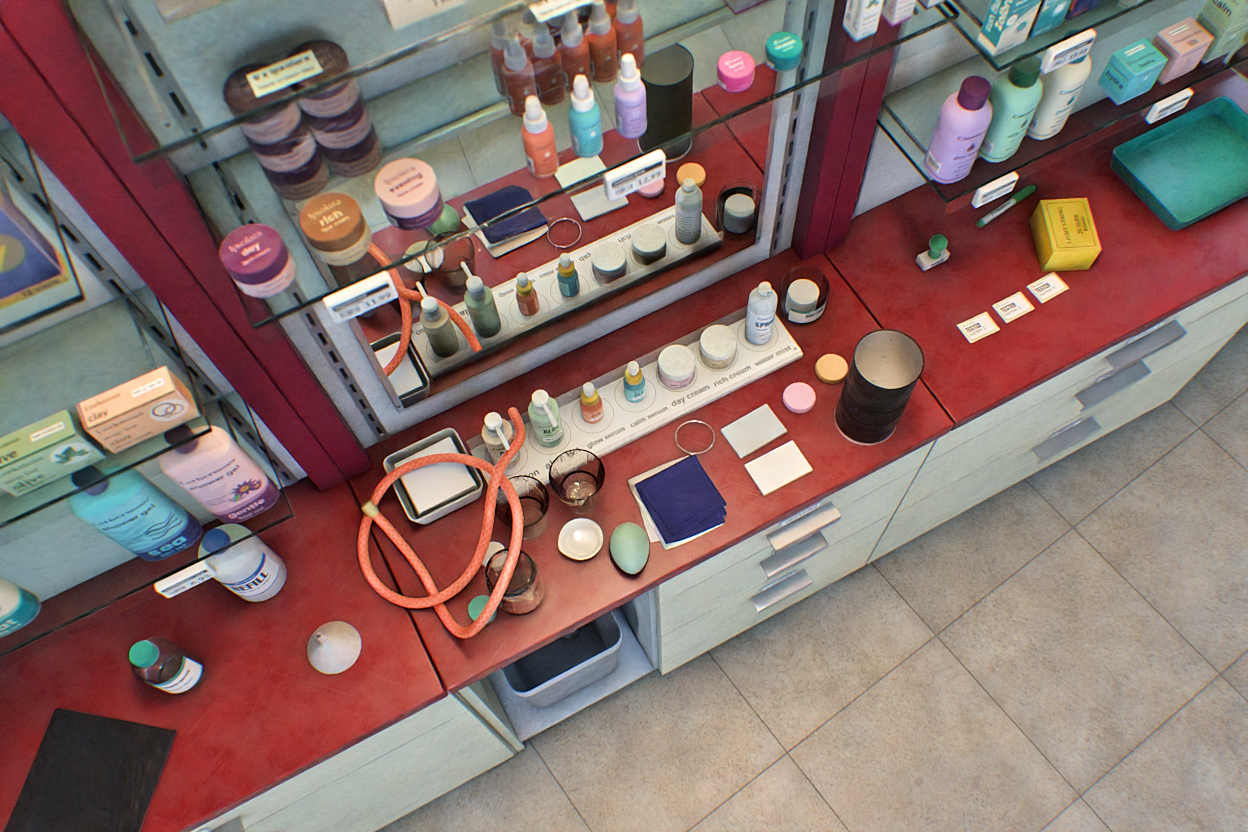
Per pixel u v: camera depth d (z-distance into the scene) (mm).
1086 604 2445
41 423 1014
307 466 1572
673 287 1744
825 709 2362
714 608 2012
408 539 1619
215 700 1522
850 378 1539
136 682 1538
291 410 1429
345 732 1496
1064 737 2318
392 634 1555
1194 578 2463
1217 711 2331
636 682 2403
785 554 1875
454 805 2301
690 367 1666
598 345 1757
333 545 1619
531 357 1706
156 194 1012
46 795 1469
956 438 1823
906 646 2417
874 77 1448
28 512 1043
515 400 1718
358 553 1601
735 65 1063
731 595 1987
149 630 1571
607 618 2133
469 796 2308
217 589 1595
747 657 2419
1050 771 2288
